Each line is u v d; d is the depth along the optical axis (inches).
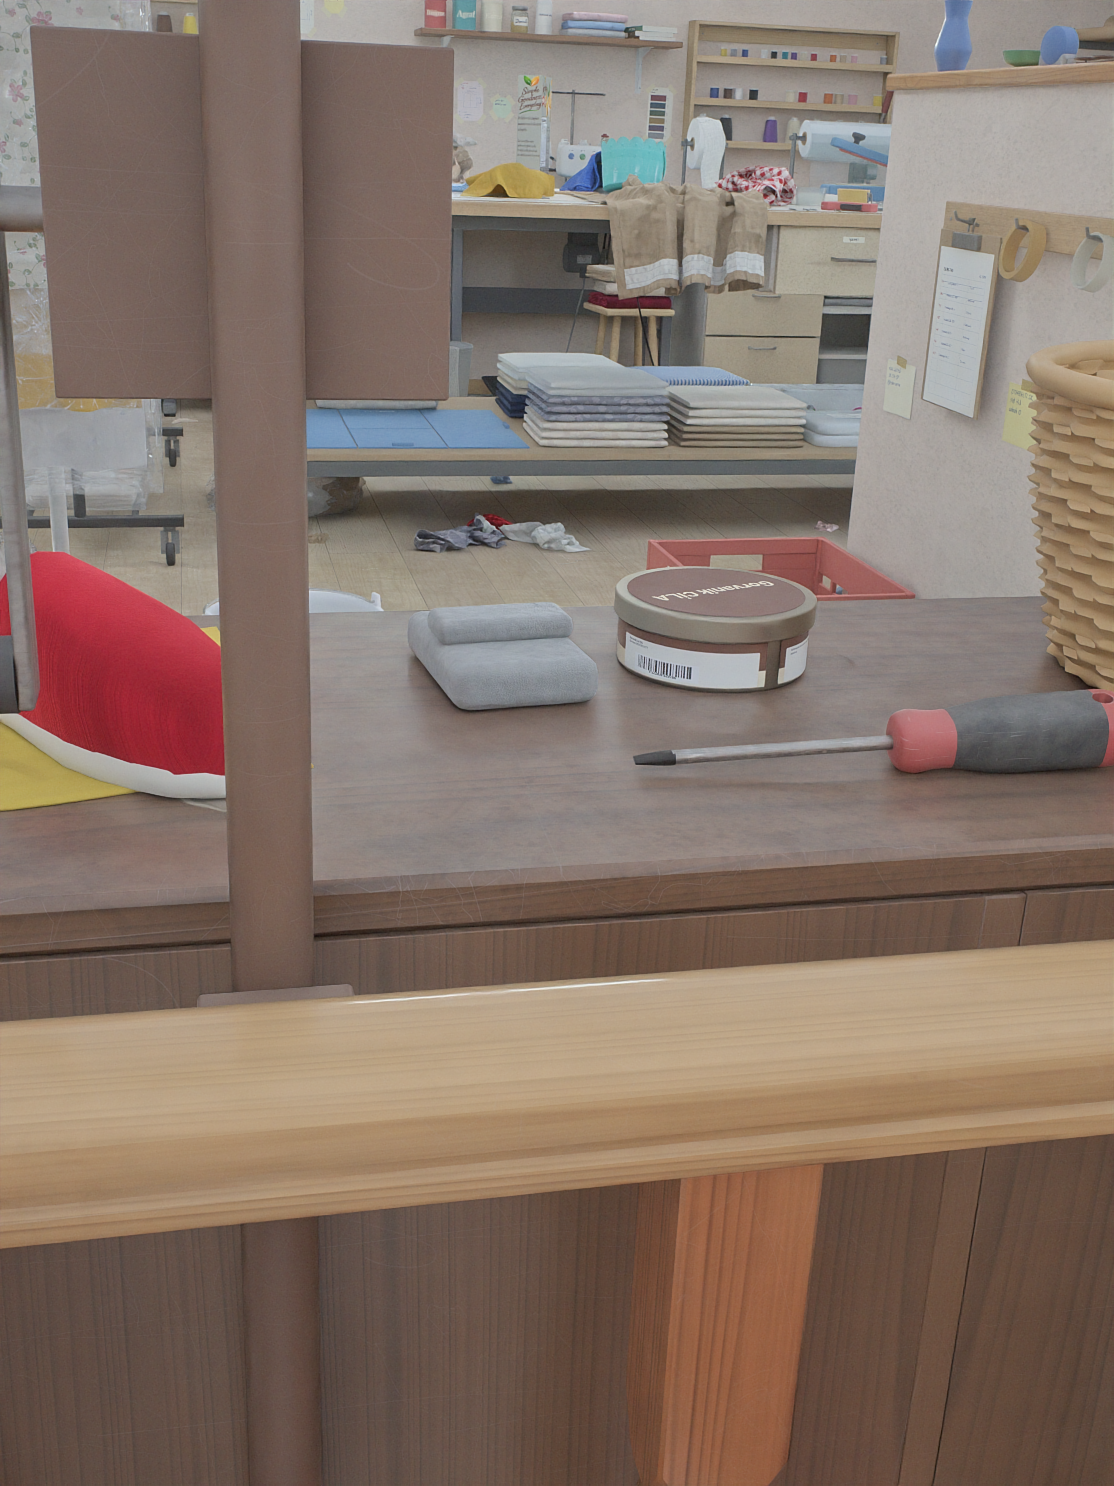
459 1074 17.83
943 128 115.62
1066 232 98.66
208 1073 17.51
